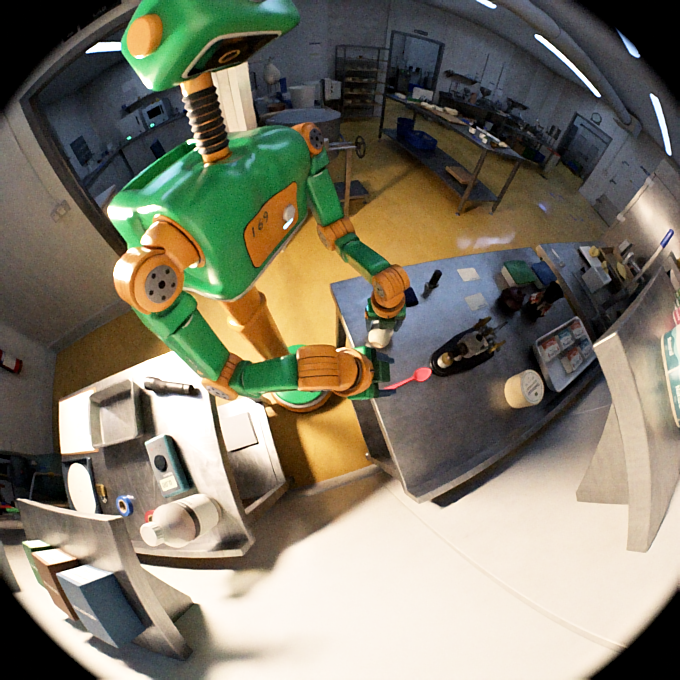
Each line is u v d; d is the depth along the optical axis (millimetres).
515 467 454
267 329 859
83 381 1342
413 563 272
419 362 637
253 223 273
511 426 568
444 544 294
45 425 1005
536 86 2347
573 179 4152
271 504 713
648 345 99
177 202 181
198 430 505
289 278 1772
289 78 2492
